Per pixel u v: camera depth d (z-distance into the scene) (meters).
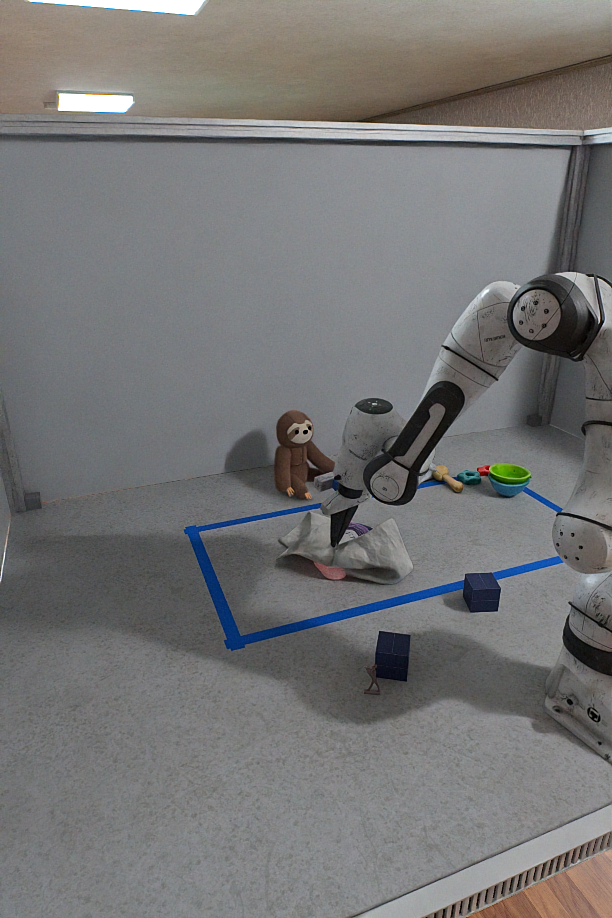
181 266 1.614
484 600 1.220
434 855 0.774
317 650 1.134
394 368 1.963
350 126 1.599
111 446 1.724
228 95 4.434
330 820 0.821
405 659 1.038
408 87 4.219
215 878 0.751
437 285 1.909
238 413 1.826
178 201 1.553
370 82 4.022
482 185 1.839
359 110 5.281
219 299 1.682
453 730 0.958
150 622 1.216
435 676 1.068
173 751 0.928
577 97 3.569
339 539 1.338
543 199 1.932
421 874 0.752
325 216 1.703
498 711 0.992
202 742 0.943
